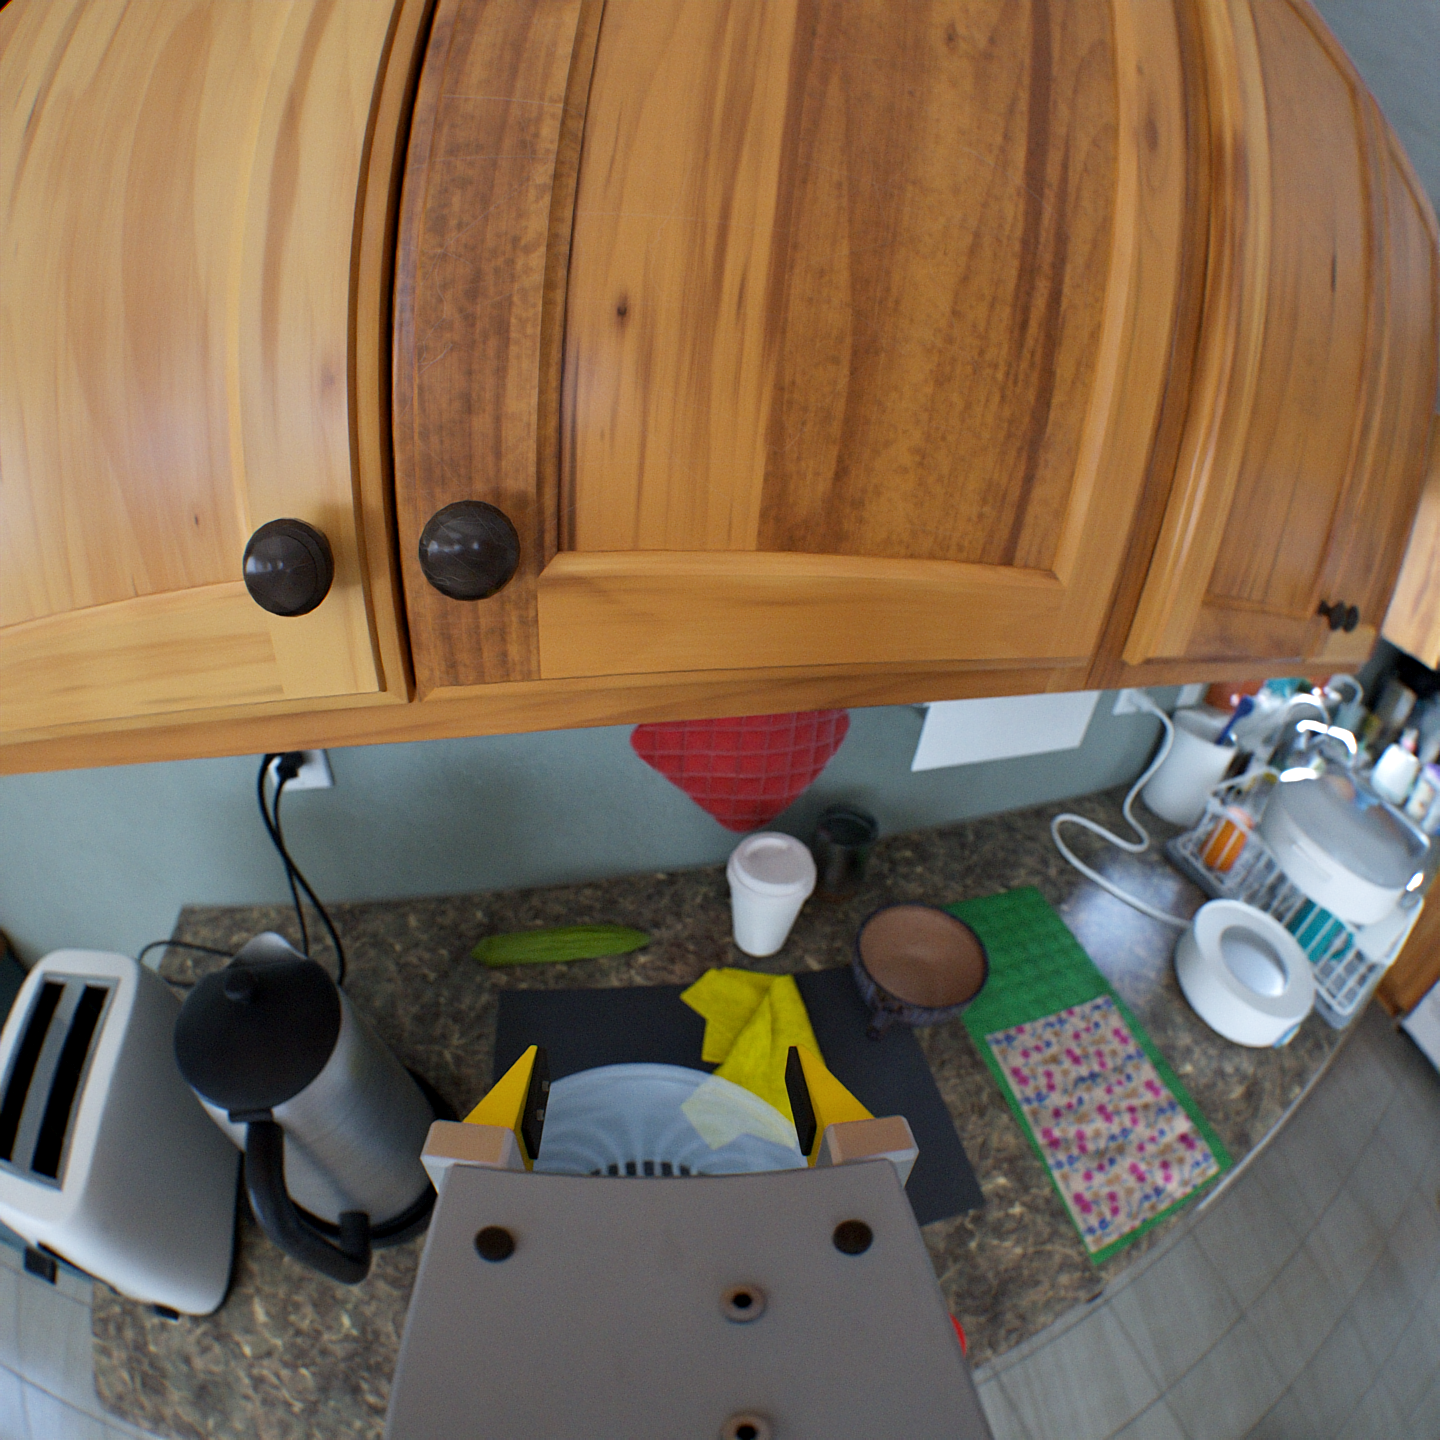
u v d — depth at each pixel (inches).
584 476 7.68
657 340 6.98
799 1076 5.06
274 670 7.23
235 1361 6.74
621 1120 18.03
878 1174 3.29
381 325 5.76
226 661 6.88
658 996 22.86
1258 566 13.41
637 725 24.31
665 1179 3.25
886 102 5.60
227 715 7.42
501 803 24.54
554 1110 17.98
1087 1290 12.00
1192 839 34.10
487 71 4.07
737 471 8.27
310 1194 10.52
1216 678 16.23
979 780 33.38
